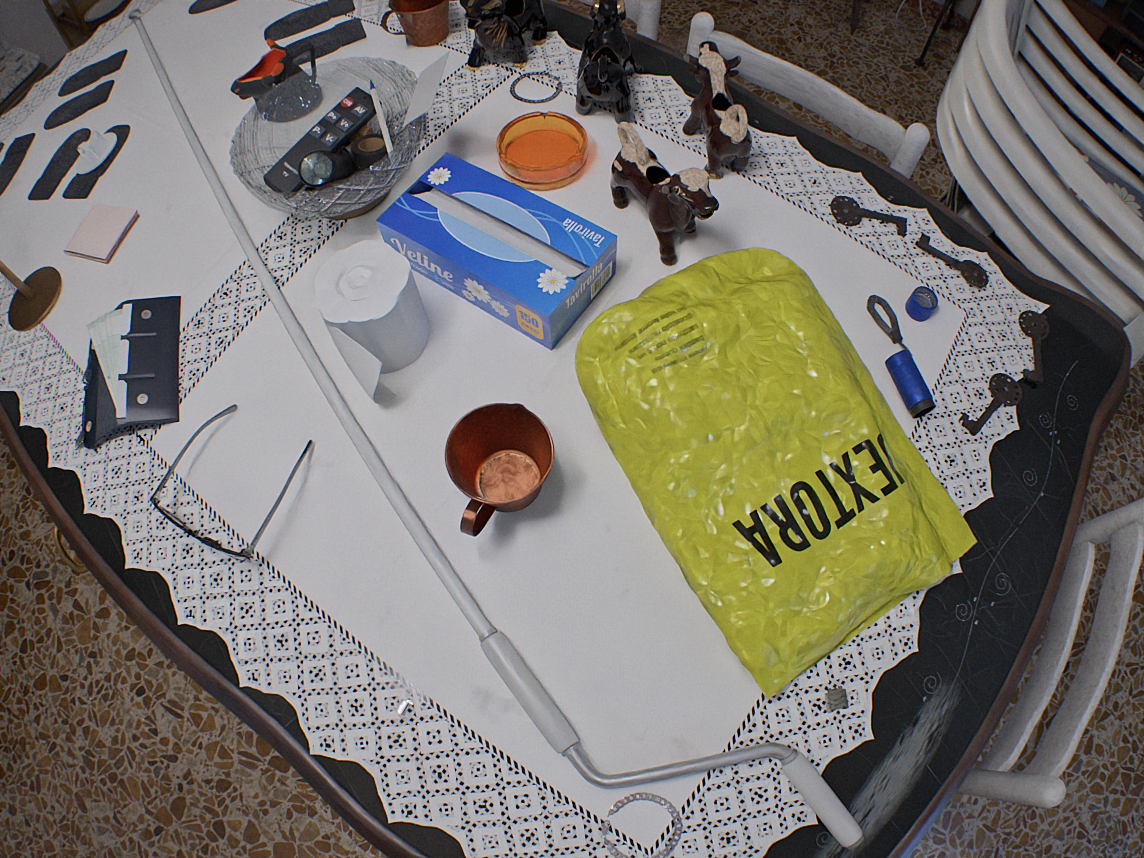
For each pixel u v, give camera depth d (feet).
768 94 6.394
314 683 2.050
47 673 4.524
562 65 2.963
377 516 2.239
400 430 2.340
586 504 2.238
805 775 1.846
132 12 3.481
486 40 2.727
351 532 2.222
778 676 1.940
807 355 2.157
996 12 2.360
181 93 3.077
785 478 2.078
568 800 1.925
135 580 2.173
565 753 1.914
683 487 2.099
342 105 2.514
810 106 3.162
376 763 1.969
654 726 1.995
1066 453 2.254
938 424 2.302
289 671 2.062
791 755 1.880
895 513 2.007
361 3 3.254
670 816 1.895
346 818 1.975
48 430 2.387
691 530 2.083
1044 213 2.912
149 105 3.070
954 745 1.920
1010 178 2.874
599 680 2.048
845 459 2.092
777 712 1.996
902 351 2.289
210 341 2.492
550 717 1.937
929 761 1.909
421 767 1.960
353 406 2.375
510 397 2.371
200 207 2.746
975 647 2.029
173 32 3.340
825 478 2.084
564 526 2.215
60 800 4.146
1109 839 3.816
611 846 1.867
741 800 1.906
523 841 1.877
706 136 2.543
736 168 2.667
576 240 2.312
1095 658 2.109
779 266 2.354
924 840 4.018
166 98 3.076
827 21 6.931
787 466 2.091
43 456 2.351
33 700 4.436
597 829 1.887
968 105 2.782
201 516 2.252
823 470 2.095
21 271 2.708
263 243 2.647
